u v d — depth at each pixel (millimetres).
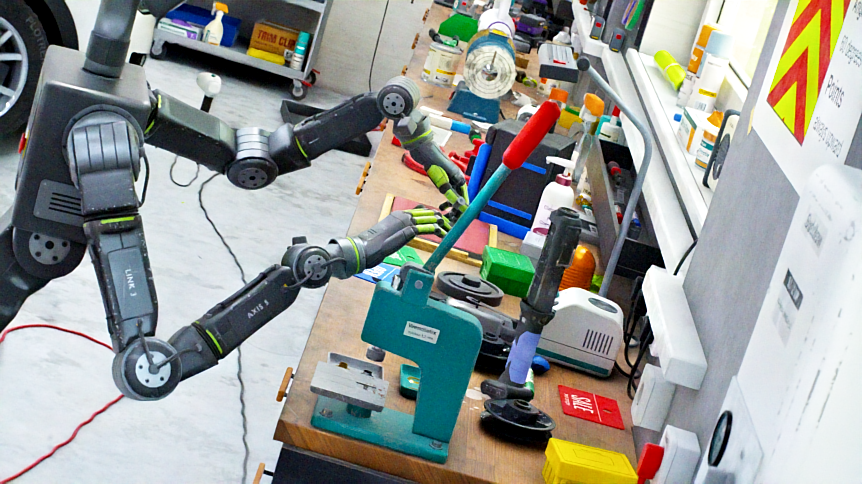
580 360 3439
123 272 2721
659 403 2938
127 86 2899
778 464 1597
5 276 2938
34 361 5330
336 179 8561
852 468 1588
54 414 5007
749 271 2634
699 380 2738
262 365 5882
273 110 9604
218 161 3291
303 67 10194
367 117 3250
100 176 2704
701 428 2640
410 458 2786
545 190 4176
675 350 2761
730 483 1671
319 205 8016
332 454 2789
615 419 3237
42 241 2875
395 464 2789
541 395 3255
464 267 3925
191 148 3256
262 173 3305
